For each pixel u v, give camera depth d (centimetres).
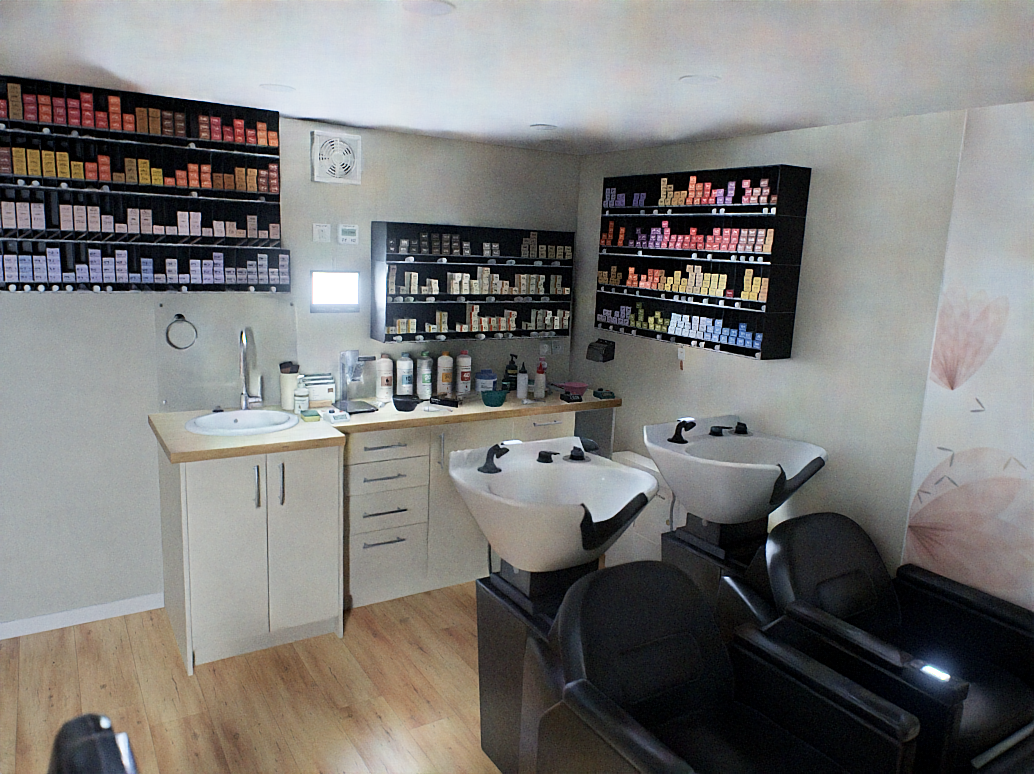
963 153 247.7
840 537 258.8
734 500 265.3
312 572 309.4
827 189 291.0
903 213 266.1
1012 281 237.6
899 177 266.6
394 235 354.1
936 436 261.0
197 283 309.2
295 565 304.9
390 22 177.1
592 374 423.1
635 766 159.9
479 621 250.0
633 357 392.8
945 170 253.0
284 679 290.2
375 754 250.5
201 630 289.1
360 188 356.2
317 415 323.8
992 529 247.2
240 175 310.8
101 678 285.4
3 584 306.1
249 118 318.6
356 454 328.4
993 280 242.3
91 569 322.8
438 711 274.9
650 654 200.1
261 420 331.6
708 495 269.2
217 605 290.7
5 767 236.8
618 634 199.2
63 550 315.7
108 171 285.6
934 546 263.9
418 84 247.1
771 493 264.3
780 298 300.1
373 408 344.9
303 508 302.4
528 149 401.2
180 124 295.6
